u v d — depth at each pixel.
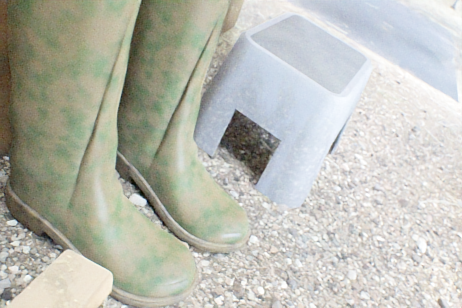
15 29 0.386
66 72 0.388
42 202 0.509
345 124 0.926
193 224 0.613
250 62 0.705
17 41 0.391
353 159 1.002
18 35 0.386
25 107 0.432
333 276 0.695
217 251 0.621
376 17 2.107
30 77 0.406
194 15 0.486
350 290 0.689
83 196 0.485
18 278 0.497
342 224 0.807
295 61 0.715
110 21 0.361
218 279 0.605
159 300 0.516
